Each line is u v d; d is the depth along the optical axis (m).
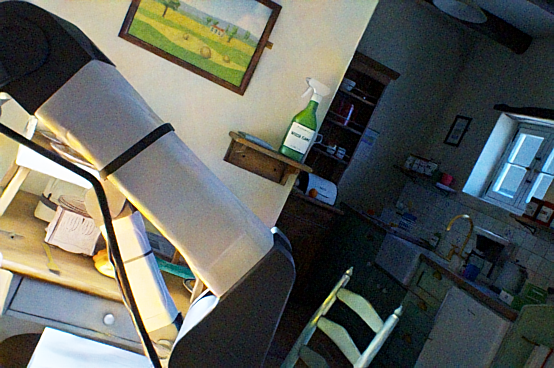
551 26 4.606
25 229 1.715
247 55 2.205
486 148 5.019
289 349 4.060
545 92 4.654
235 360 0.436
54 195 1.840
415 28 5.475
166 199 0.445
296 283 5.184
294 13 2.227
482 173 5.062
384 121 5.587
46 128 1.772
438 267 4.073
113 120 0.436
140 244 1.046
